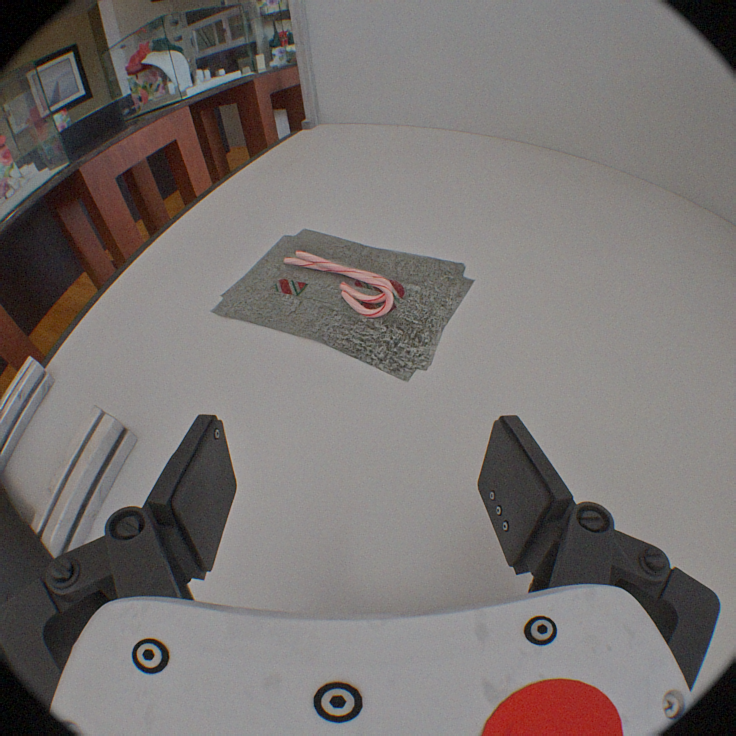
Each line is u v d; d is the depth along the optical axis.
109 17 1.579
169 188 2.527
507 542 0.087
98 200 0.933
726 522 0.175
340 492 0.245
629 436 0.245
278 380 0.308
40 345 1.580
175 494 0.068
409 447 0.263
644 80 0.401
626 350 0.299
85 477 0.217
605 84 0.463
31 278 1.566
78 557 0.051
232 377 0.313
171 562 0.063
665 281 0.363
